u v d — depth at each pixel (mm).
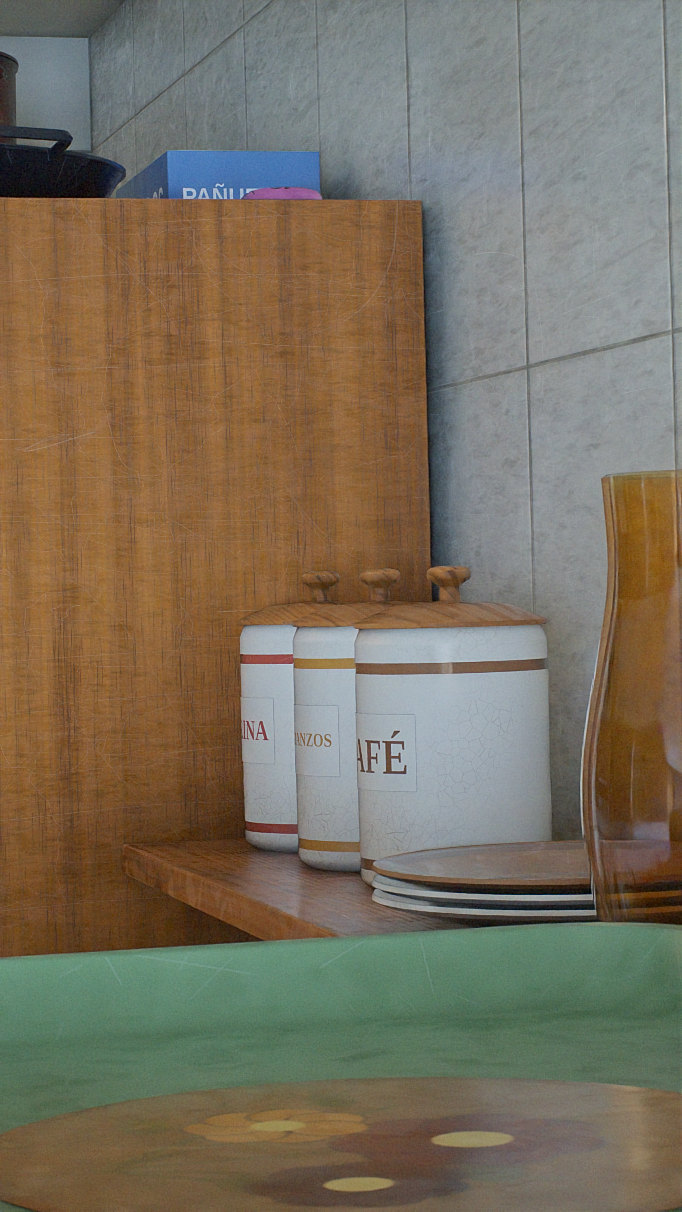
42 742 1956
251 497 1991
